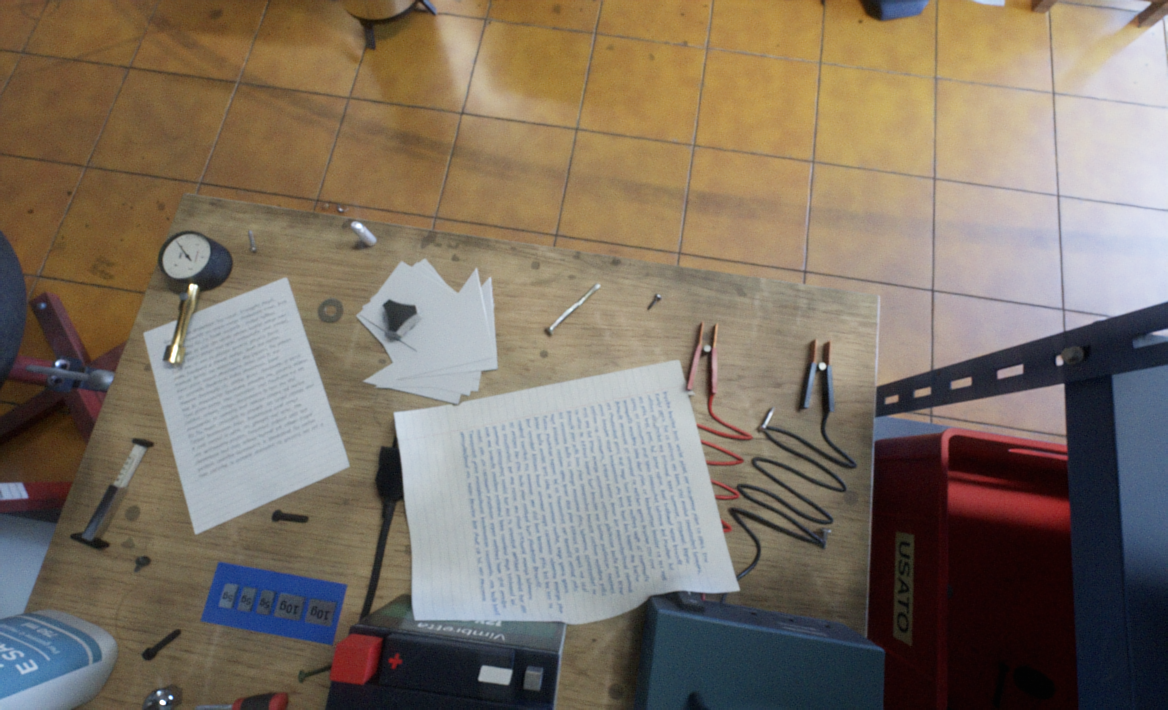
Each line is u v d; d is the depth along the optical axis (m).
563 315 0.483
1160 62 1.439
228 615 0.431
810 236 1.322
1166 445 0.294
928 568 0.536
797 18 1.477
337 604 0.433
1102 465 0.301
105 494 0.445
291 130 1.399
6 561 0.805
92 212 1.345
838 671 0.358
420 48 1.458
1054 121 1.400
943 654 0.495
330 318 0.489
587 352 0.483
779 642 0.362
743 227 1.328
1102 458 0.301
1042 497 0.668
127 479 0.452
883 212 1.337
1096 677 0.285
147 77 1.439
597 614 0.422
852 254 1.310
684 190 1.353
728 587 0.416
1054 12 1.479
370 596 0.428
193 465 0.459
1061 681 0.619
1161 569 0.279
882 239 1.319
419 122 1.403
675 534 0.442
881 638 0.598
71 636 0.401
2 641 0.369
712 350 0.469
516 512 0.449
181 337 0.472
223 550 0.444
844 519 0.448
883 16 1.453
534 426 0.466
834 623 0.417
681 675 0.358
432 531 0.446
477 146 1.385
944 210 1.337
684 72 1.437
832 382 0.462
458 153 1.381
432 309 0.487
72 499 0.454
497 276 0.500
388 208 1.344
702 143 1.385
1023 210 1.336
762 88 1.424
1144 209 1.336
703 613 0.379
